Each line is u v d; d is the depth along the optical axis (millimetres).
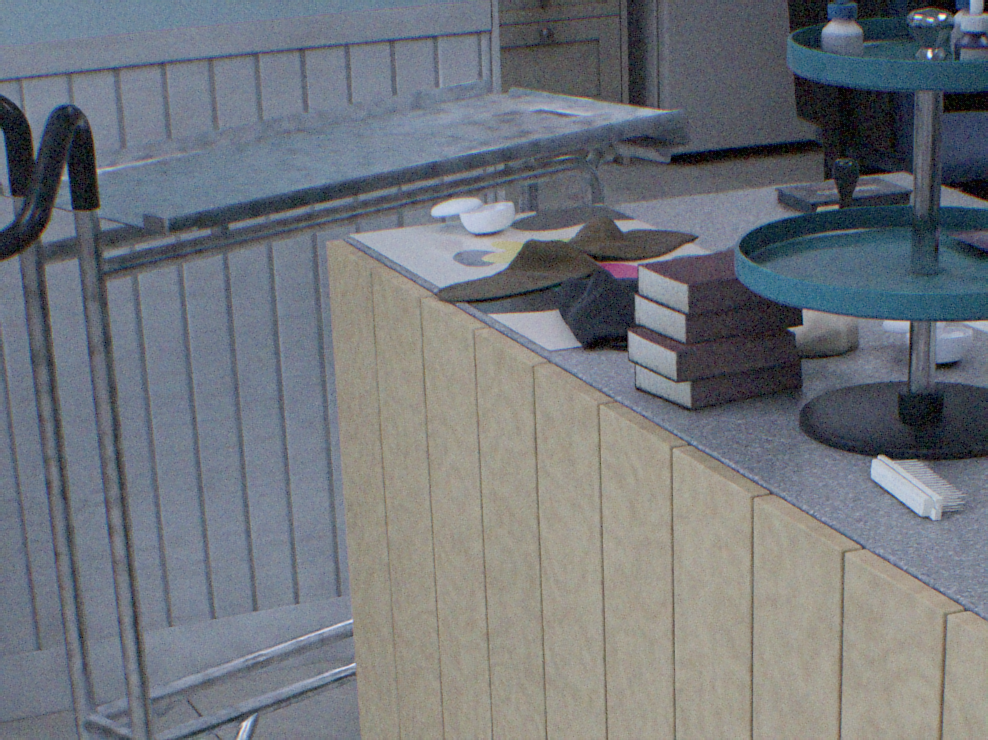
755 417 1849
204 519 3615
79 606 2906
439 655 2340
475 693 2270
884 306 1664
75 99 3286
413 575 2352
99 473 3517
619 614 1941
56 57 3244
